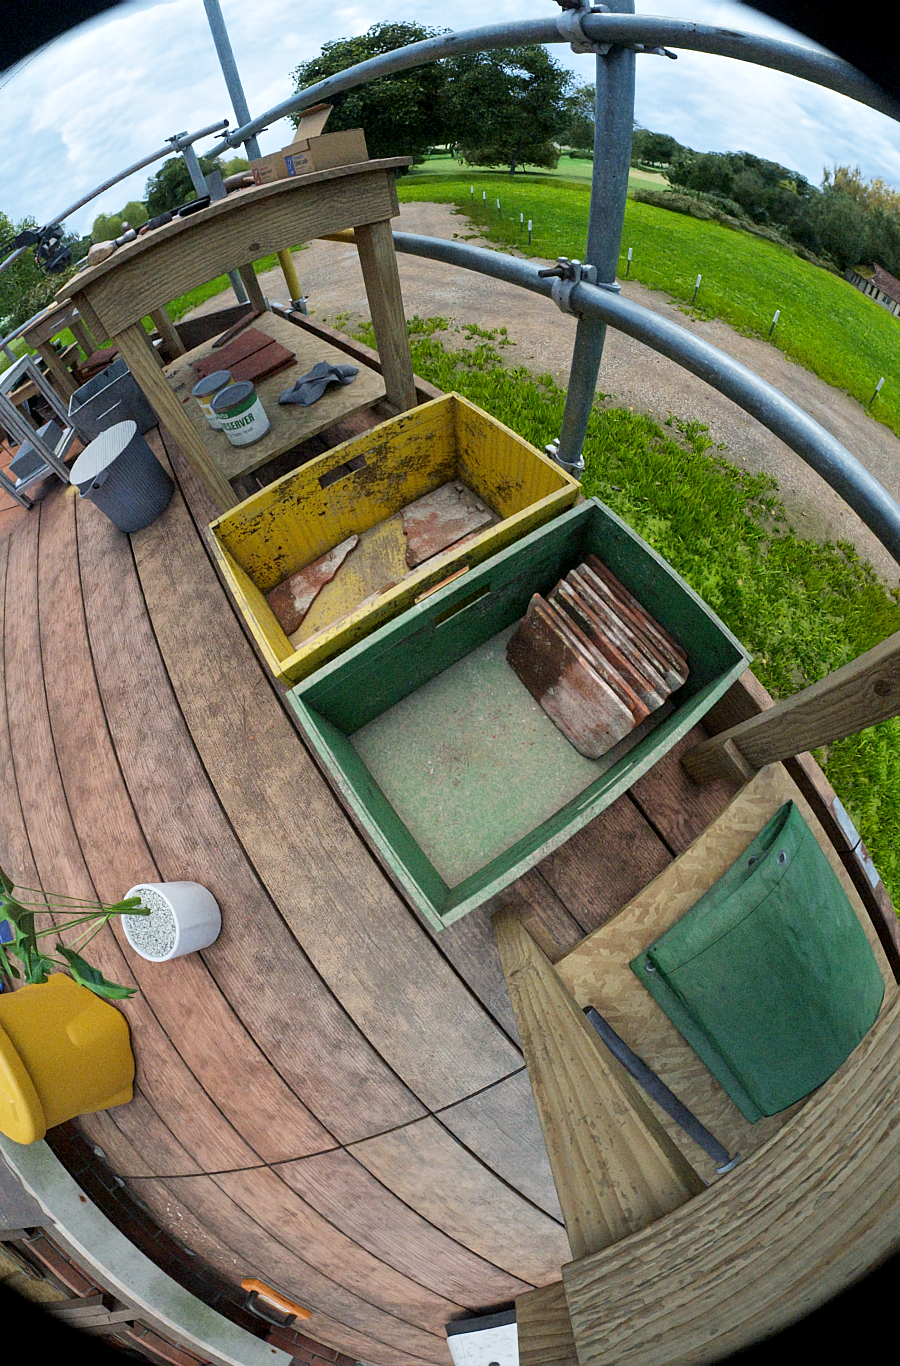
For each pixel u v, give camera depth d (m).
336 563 0.962
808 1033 0.318
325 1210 0.438
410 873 0.494
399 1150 0.522
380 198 0.421
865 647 3.129
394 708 0.844
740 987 0.385
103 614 1.039
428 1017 0.644
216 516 1.113
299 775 0.830
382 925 0.716
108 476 0.923
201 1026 0.643
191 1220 0.367
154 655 0.965
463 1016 0.640
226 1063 0.610
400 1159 0.511
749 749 0.549
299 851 0.776
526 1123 0.532
